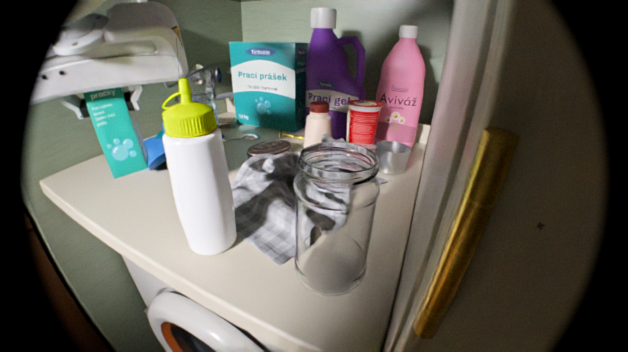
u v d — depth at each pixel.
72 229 0.482
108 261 0.573
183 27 0.627
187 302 0.473
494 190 0.053
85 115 0.270
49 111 0.399
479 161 0.053
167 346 0.617
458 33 0.177
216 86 0.785
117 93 0.275
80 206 0.343
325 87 0.574
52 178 0.412
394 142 0.498
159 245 0.286
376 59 0.694
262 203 0.334
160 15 0.224
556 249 0.059
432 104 0.681
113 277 0.591
